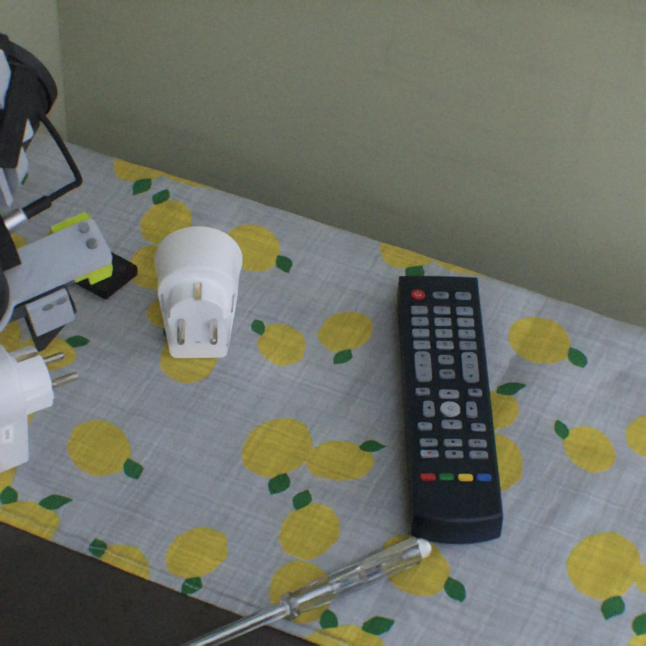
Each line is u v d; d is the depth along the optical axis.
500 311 1.170
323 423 1.096
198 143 1.512
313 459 1.074
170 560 1.014
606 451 1.086
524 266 1.441
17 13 1.432
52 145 1.285
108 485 1.054
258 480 1.061
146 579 1.005
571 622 0.991
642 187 1.346
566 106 1.332
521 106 1.349
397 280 1.190
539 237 1.416
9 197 0.911
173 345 1.124
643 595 1.006
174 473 1.062
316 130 1.448
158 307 1.167
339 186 1.473
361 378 1.124
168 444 1.079
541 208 1.398
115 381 1.117
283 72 1.427
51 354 1.133
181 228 1.225
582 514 1.049
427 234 1.464
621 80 1.298
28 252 0.968
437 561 1.019
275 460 1.073
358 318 1.166
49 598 0.994
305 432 1.090
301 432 1.090
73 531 1.028
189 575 1.007
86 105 1.541
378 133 1.423
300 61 1.413
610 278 1.411
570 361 1.138
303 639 0.978
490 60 1.336
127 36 1.474
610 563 1.022
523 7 1.297
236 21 1.417
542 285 1.444
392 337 1.153
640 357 1.144
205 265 1.085
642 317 1.420
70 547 1.019
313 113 1.439
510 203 1.408
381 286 1.187
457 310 1.135
